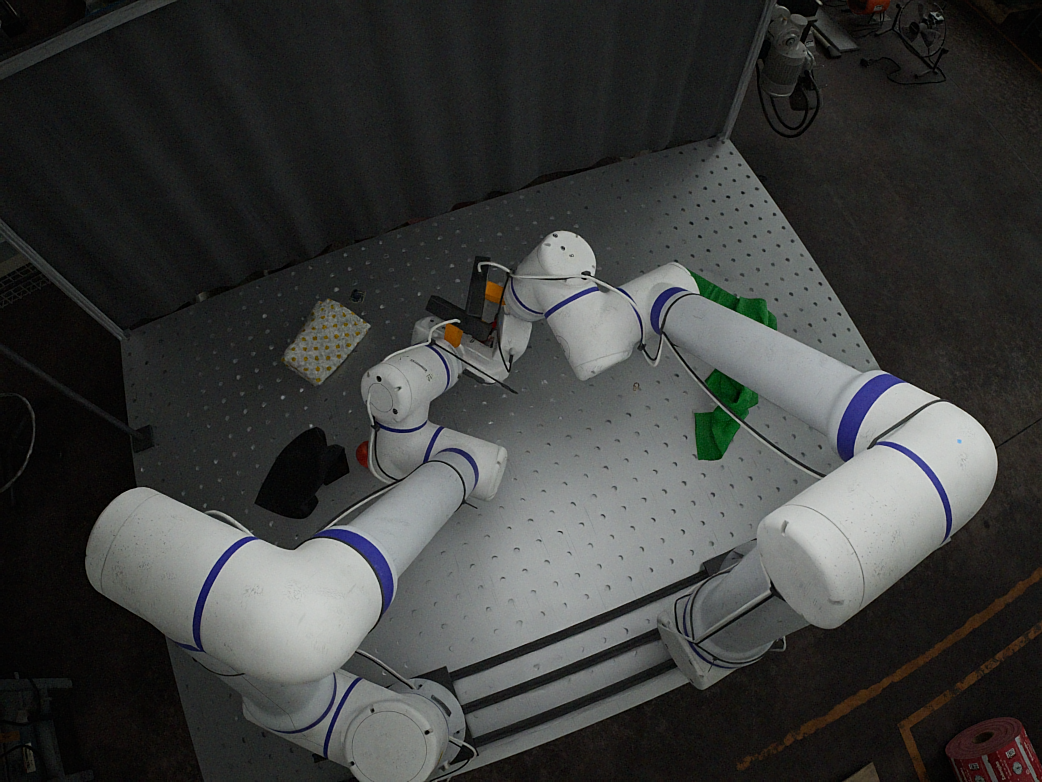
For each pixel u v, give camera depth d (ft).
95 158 3.576
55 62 2.827
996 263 8.812
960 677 6.556
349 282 5.304
